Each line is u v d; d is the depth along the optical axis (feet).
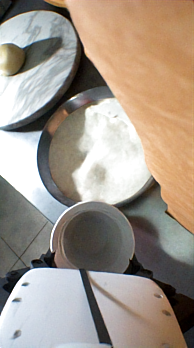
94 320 0.320
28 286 0.468
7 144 1.659
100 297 0.437
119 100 0.273
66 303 0.408
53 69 1.548
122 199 1.224
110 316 0.381
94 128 1.420
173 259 1.121
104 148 1.361
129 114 0.294
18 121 1.531
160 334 0.358
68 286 0.471
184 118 0.182
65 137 1.453
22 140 1.624
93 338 0.324
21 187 1.521
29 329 0.339
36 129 1.610
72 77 1.527
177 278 1.094
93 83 1.558
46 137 1.445
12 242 4.769
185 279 1.082
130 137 1.329
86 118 1.444
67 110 1.461
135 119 0.291
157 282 0.636
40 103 1.504
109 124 1.382
